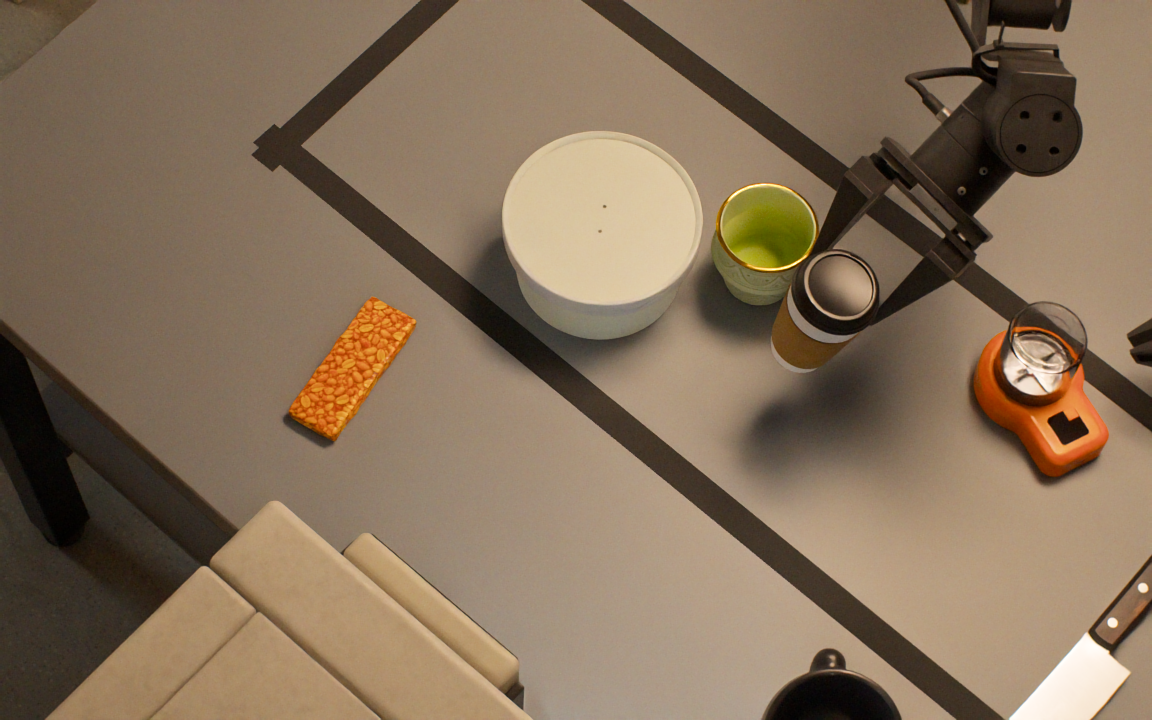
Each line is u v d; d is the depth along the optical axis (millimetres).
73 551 2511
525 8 1985
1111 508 1792
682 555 1766
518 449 1802
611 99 1946
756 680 1723
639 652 1731
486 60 1960
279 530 1216
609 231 1803
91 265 1864
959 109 1649
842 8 1993
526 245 1795
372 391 1821
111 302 1850
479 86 1948
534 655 1728
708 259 1880
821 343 1689
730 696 1717
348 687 1182
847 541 1775
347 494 1782
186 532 2271
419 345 1840
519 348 1840
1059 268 1885
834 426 1817
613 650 1731
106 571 2502
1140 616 1737
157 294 1854
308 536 1215
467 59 1960
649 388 1828
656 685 1720
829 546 1772
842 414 1822
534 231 1801
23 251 1869
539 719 1706
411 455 1797
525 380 1828
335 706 1175
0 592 2487
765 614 1747
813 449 1808
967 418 1823
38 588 2491
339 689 1179
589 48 1968
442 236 1884
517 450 1802
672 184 1823
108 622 2476
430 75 1952
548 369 1833
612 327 1824
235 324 1844
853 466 1802
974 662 1733
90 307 1847
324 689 1179
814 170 1920
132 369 1824
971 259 1636
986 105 1601
